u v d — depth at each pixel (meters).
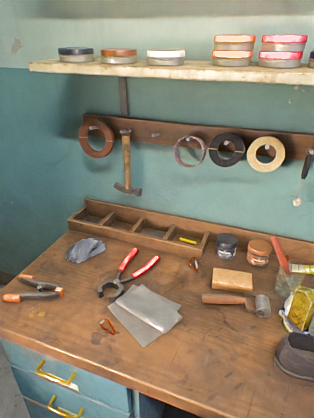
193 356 0.703
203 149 0.862
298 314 0.726
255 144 0.817
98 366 0.688
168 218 1.097
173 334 0.753
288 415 0.597
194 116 0.905
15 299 0.835
